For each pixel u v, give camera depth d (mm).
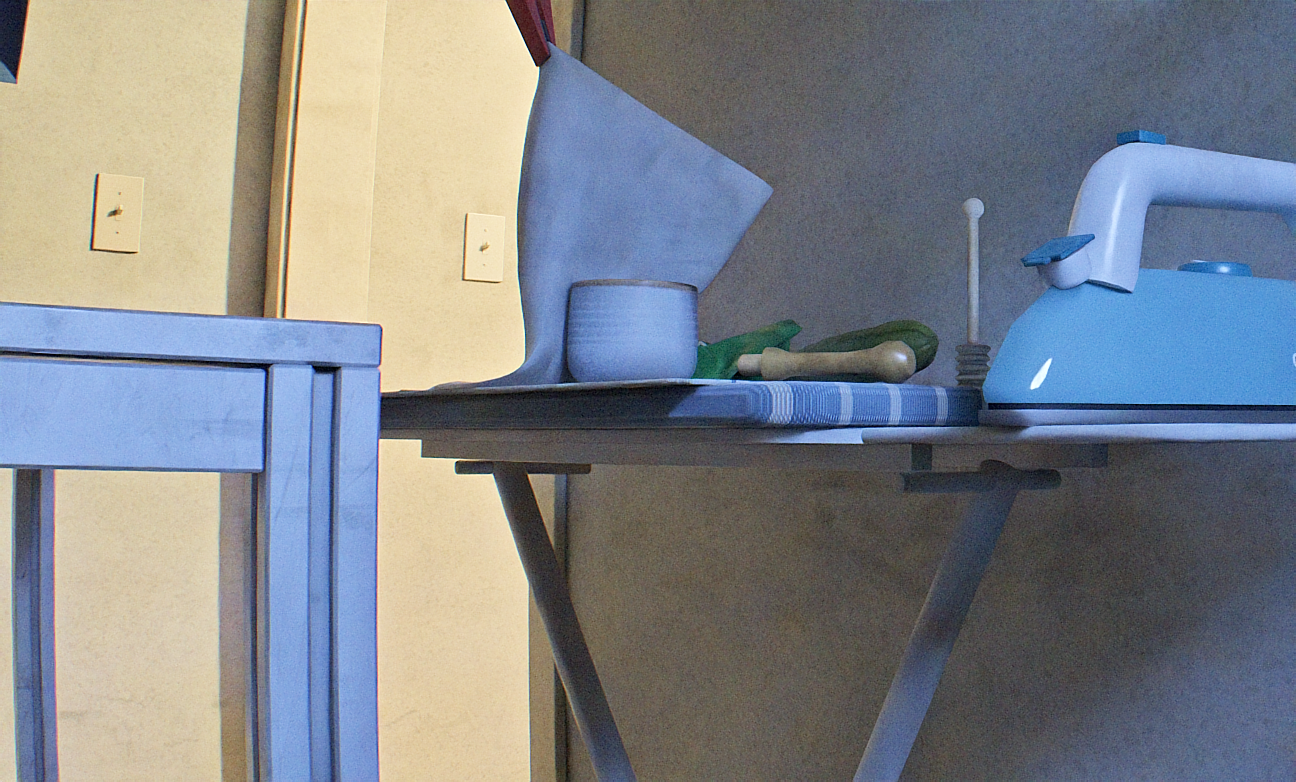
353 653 518
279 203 2296
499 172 2646
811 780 1330
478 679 2531
